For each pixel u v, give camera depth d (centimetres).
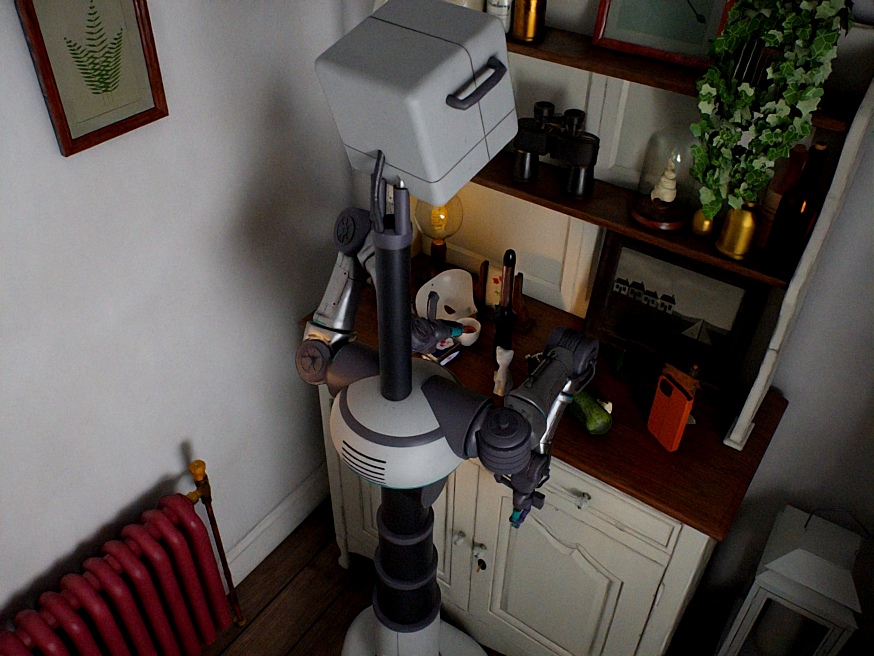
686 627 218.4
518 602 188.2
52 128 131.9
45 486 160.3
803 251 136.3
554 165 162.0
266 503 234.5
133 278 158.9
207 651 217.8
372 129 93.2
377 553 156.9
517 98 159.8
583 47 136.9
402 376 118.8
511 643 200.3
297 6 168.3
